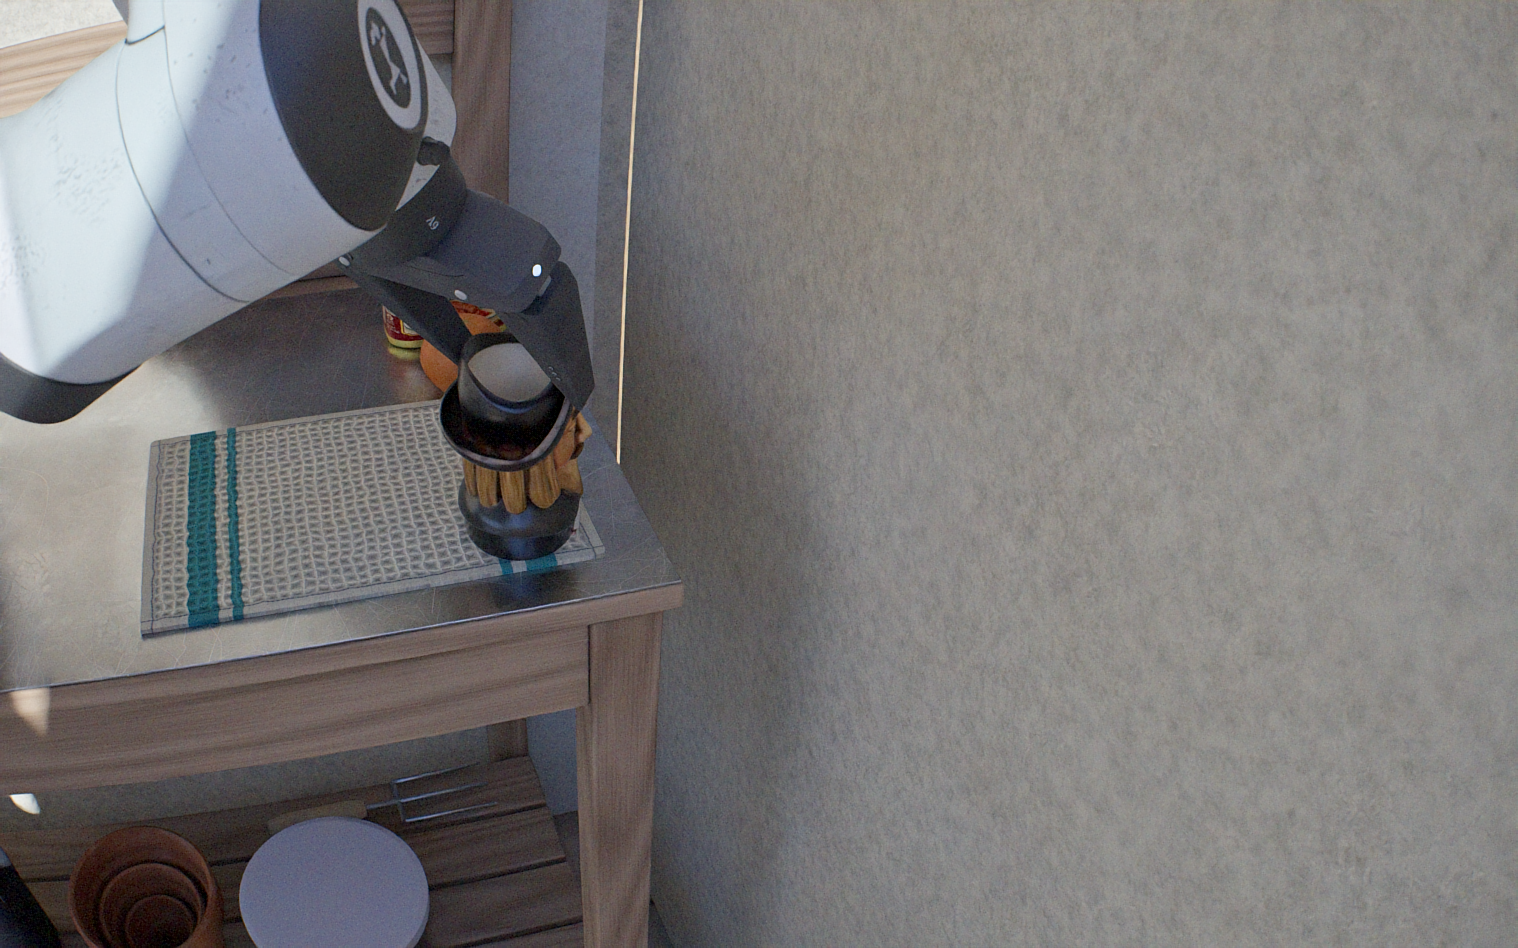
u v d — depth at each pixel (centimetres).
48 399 28.0
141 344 28.4
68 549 55.5
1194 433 39.4
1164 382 40.6
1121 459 43.6
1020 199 47.2
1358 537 32.5
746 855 96.6
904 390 59.3
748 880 97.2
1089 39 40.9
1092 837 48.2
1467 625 28.3
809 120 64.7
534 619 57.6
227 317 81.2
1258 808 37.9
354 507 62.2
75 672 47.8
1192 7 35.4
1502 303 25.9
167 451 64.5
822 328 67.4
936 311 55.1
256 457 65.2
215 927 83.6
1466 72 25.2
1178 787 42.3
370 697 57.8
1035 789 52.3
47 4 67.0
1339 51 29.7
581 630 61.5
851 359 64.4
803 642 77.2
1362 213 30.4
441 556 59.5
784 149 68.5
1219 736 39.8
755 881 95.4
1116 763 46.1
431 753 129.8
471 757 133.0
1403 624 30.9
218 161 24.8
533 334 47.5
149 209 25.0
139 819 115.9
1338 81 30.1
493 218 44.3
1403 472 30.4
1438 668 29.5
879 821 69.6
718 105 77.5
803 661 77.6
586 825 74.3
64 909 92.1
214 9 24.4
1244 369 36.5
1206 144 36.3
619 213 101.4
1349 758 33.4
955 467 55.6
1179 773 42.2
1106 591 45.6
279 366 75.5
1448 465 28.7
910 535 60.9
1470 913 27.7
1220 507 38.6
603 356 109.4
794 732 81.2
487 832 114.5
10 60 64.9
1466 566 28.3
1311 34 30.6
